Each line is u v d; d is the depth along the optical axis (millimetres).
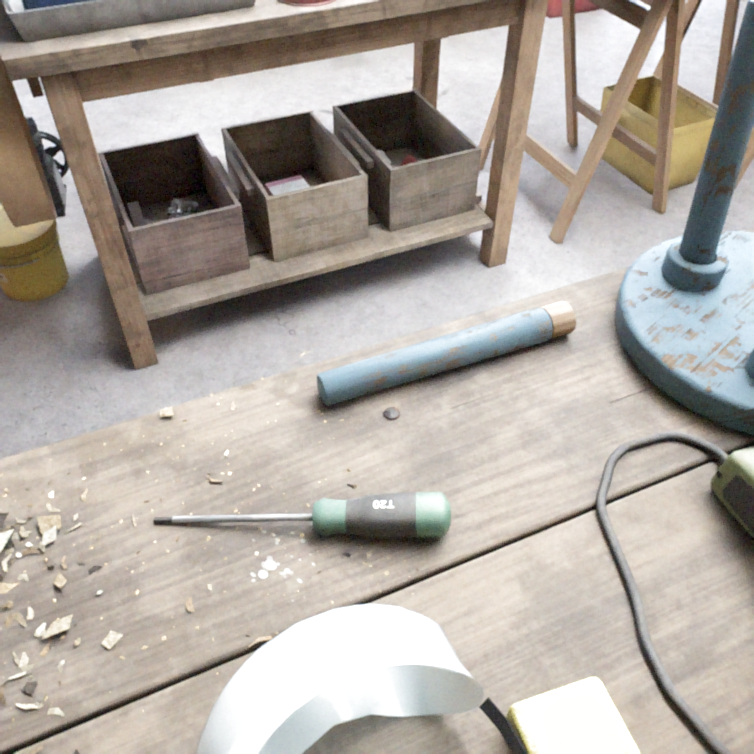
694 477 569
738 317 652
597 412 615
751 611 493
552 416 611
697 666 467
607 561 518
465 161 1993
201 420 609
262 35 1452
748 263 707
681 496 557
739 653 473
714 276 666
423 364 623
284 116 2116
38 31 1340
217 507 549
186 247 1811
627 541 530
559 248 2263
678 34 1930
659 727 441
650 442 587
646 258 713
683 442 592
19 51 1320
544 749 406
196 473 571
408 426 604
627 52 3276
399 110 2258
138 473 571
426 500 516
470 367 652
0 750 433
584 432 599
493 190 2035
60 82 1377
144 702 451
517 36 1732
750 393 588
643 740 436
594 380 640
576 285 732
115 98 2970
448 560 518
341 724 442
